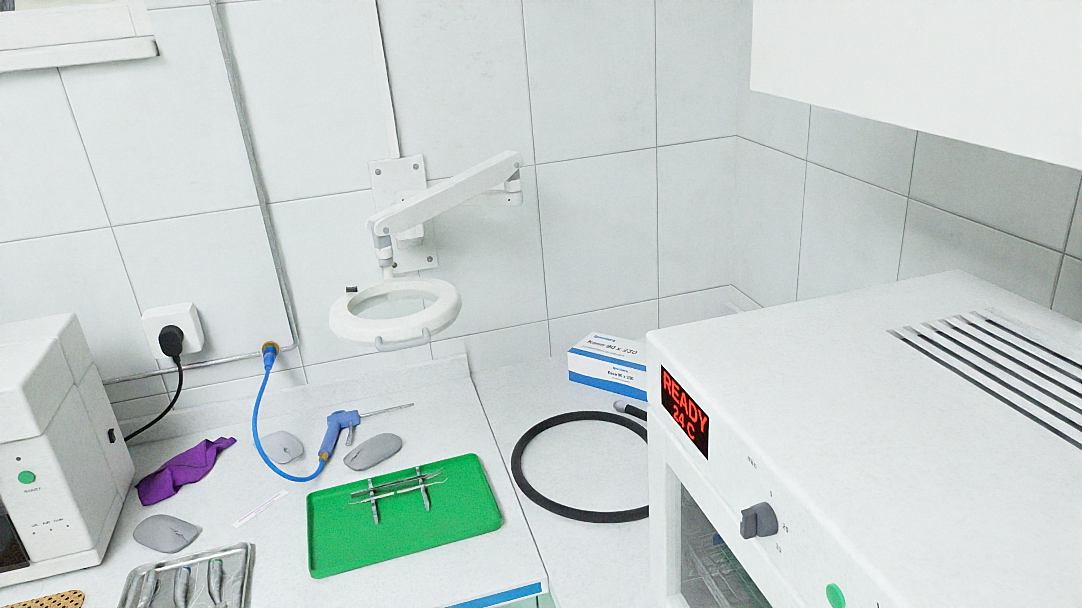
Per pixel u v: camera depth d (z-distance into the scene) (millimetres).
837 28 641
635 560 1028
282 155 1281
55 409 1036
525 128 1376
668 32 1376
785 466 563
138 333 1335
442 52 1285
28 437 979
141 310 1321
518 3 1286
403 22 1249
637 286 1572
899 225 1086
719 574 930
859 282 1200
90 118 1183
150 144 1221
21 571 1060
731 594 903
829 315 784
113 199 1238
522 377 1512
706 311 1644
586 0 1314
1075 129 449
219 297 1348
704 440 687
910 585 451
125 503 1238
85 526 1063
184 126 1223
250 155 1248
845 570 492
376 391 1486
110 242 1263
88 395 1156
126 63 1167
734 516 654
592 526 1097
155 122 1210
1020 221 885
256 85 1228
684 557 898
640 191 1488
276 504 1203
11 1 2897
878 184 1114
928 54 549
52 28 1220
